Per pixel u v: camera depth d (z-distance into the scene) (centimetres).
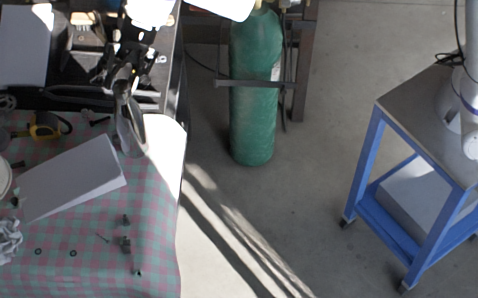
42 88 176.6
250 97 231.7
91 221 157.2
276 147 275.7
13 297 159.7
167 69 181.8
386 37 307.8
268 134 254.4
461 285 243.9
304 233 255.0
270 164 271.4
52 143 168.9
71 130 170.7
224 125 281.6
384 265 248.0
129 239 153.3
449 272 246.6
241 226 256.5
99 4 194.7
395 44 305.6
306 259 249.3
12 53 180.6
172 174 168.8
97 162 159.5
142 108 174.4
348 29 310.4
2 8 184.8
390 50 303.6
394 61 300.2
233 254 250.4
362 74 296.2
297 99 269.8
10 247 151.0
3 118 170.5
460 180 177.2
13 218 157.1
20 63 179.9
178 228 256.1
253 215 259.1
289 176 268.4
